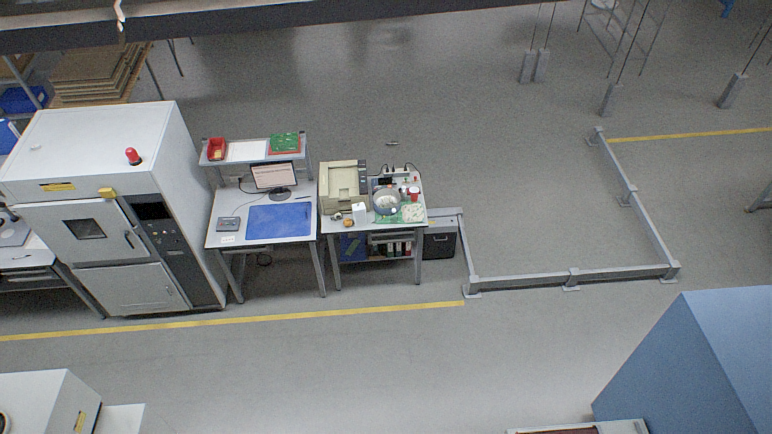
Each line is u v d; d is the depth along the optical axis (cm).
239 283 436.4
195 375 399.3
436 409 374.4
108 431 263.1
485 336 411.9
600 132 546.2
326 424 370.2
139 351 414.9
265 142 373.4
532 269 453.5
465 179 532.2
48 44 205.5
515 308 427.9
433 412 373.0
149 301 411.8
